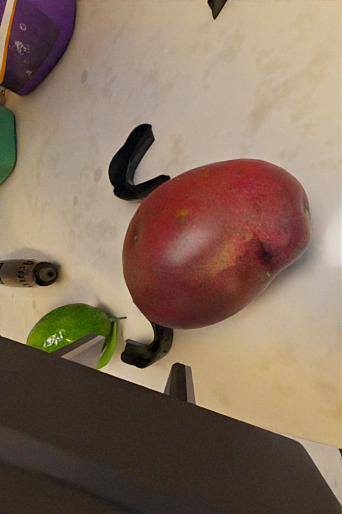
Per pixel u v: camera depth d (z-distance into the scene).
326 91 0.111
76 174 0.249
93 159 0.230
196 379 0.152
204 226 0.076
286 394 0.119
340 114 0.108
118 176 0.191
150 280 0.084
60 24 0.245
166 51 0.174
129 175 0.187
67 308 0.183
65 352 0.083
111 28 0.216
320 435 0.110
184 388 0.085
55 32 0.248
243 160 0.085
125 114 0.201
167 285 0.081
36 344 0.168
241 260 0.075
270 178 0.077
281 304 0.121
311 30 0.116
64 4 0.240
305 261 0.115
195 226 0.077
